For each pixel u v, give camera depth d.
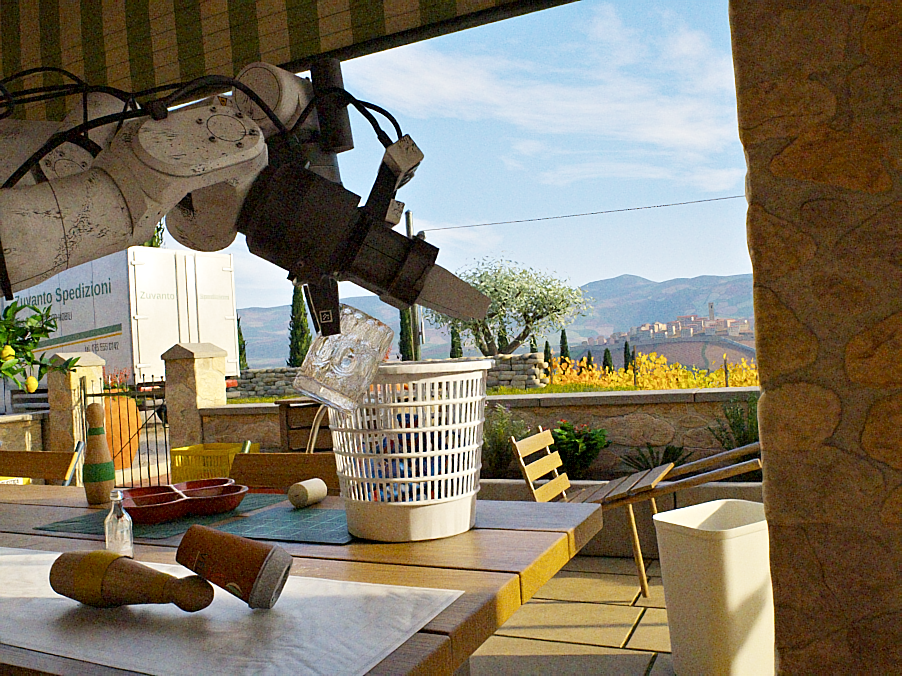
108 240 0.558
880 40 1.168
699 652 2.188
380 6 1.721
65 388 6.137
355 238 0.636
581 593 3.154
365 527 1.169
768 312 1.246
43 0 2.198
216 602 0.908
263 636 0.785
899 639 1.166
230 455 4.914
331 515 1.370
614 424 4.234
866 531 1.190
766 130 1.241
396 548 1.120
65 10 2.157
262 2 1.858
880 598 1.180
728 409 3.979
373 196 0.660
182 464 5.046
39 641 0.801
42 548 1.245
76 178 0.549
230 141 0.598
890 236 1.168
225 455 4.894
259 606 0.852
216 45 1.925
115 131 0.877
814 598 1.221
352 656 0.719
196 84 0.604
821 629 1.218
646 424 4.161
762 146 1.251
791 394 1.227
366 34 1.741
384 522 1.151
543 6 1.552
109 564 0.894
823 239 1.215
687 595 2.209
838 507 1.202
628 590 3.152
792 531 1.231
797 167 1.224
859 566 1.190
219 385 5.729
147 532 1.320
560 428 4.146
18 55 2.248
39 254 0.515
